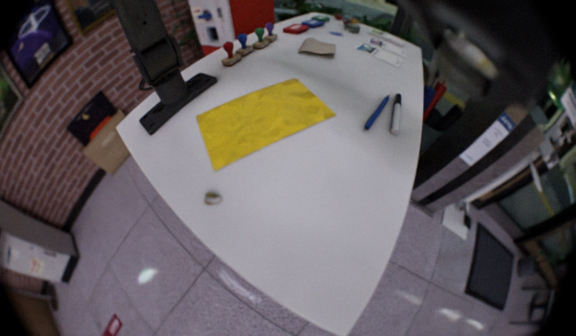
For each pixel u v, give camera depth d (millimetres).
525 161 315
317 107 288
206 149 251
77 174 813
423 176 806
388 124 272
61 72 403
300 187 218
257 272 168
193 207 206
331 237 186
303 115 279
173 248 838
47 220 534
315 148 247
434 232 828
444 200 731
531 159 274
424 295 643
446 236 801
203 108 300
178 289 721
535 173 239
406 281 708
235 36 736
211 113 288
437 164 693
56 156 582
